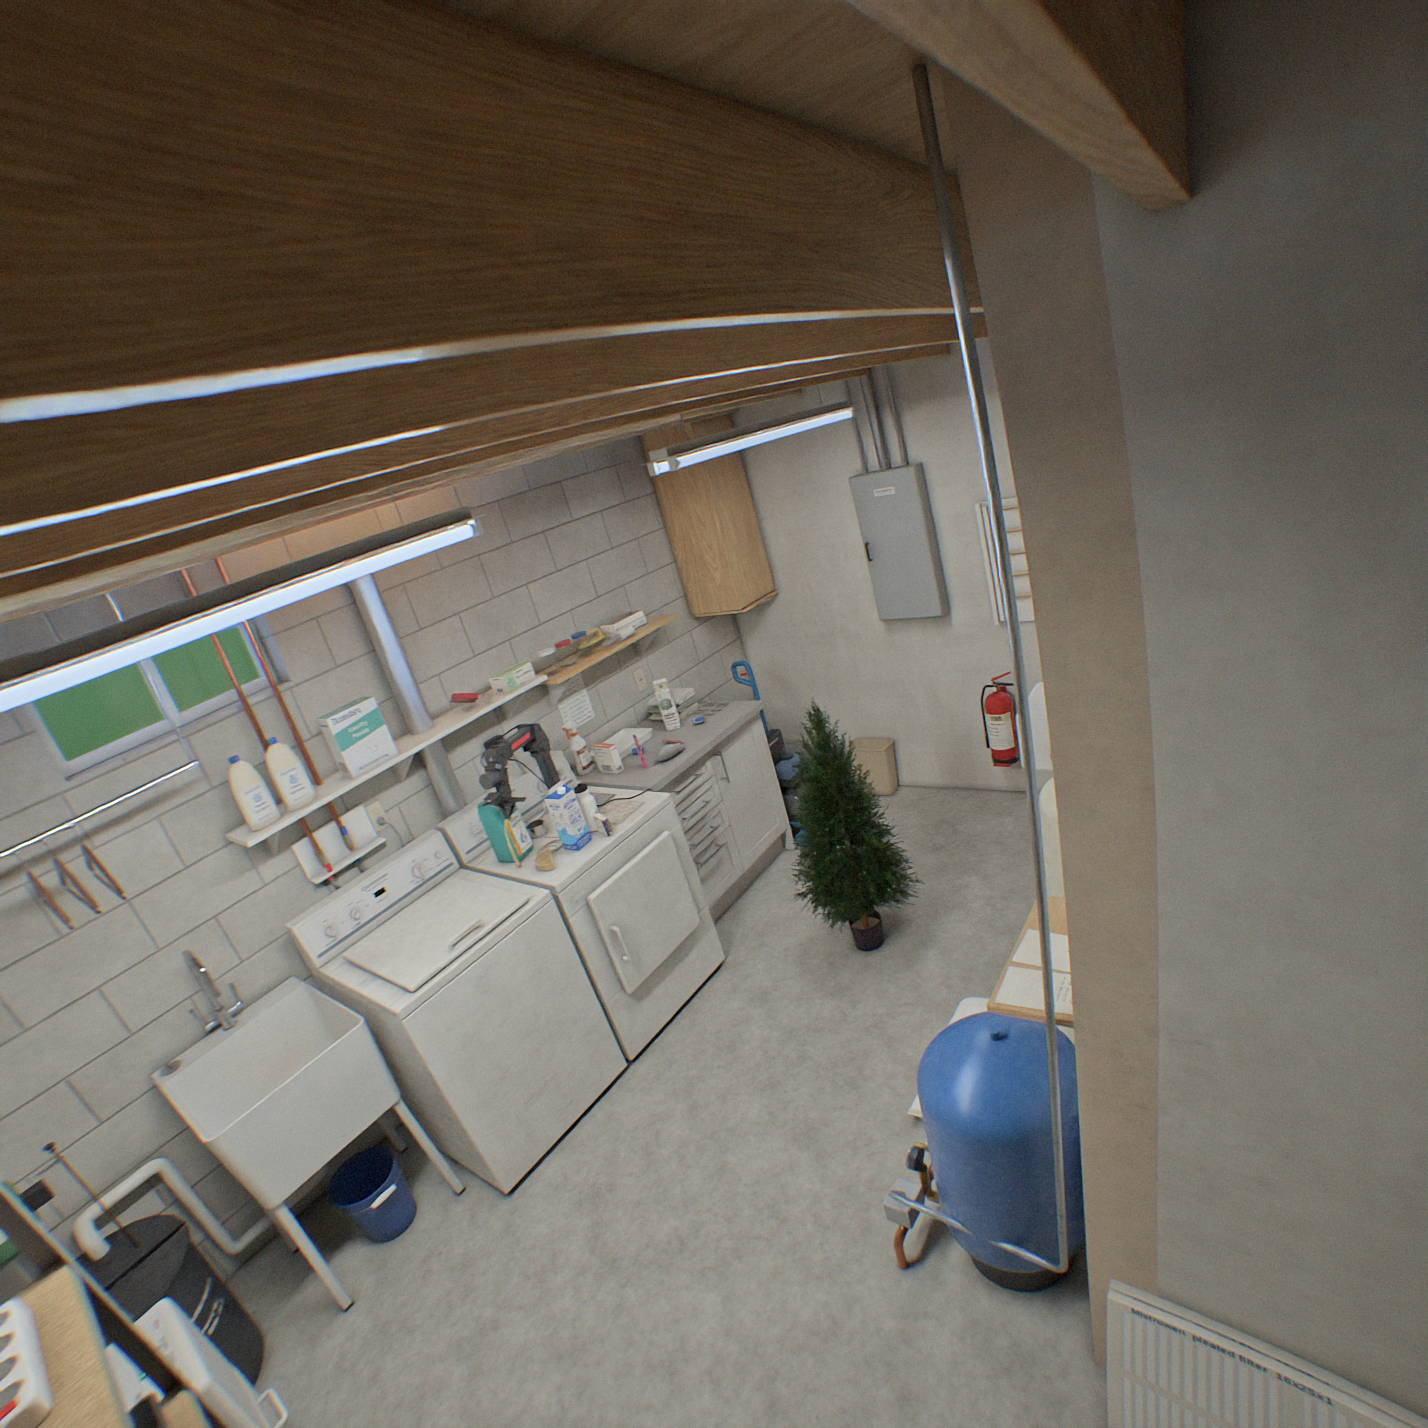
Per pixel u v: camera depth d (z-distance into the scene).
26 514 0.620
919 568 3.861
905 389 3.590
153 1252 2.027
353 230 0.454
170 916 2.379
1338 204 0.648
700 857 3.665
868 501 3.856
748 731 3.967
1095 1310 1.567
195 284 0.385
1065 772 1.071
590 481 3.859
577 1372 1.940
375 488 1.712
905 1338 1.818
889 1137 2.416
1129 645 0.942
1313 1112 1.061
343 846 2.864
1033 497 0.932
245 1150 2.022
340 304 0.450
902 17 0.226
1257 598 0.830
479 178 0.525
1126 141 0.436
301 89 0.424
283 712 2.649
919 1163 2.063
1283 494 0.770
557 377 1.103
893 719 4.486
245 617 1.320
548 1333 2.062
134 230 0.362
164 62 0.371
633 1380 1.887
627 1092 2.920
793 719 4.919
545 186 0.573
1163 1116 1.228
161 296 0.373
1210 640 0.880
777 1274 2.073
